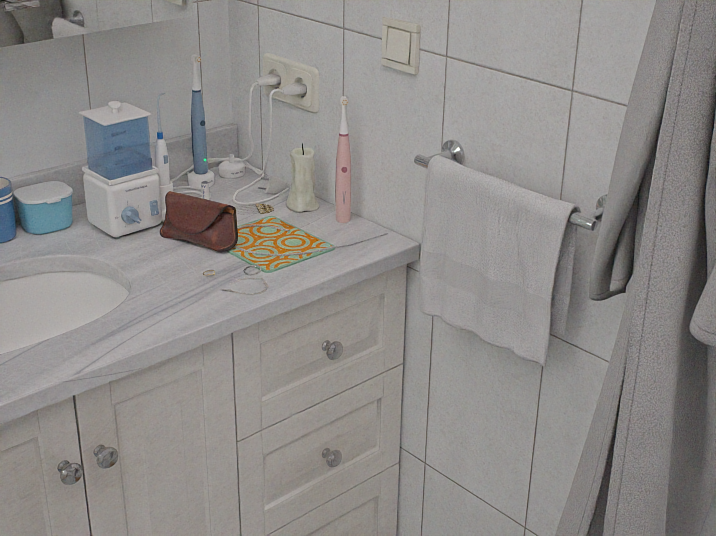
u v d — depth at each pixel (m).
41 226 1.821
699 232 1.292
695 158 1.223
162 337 1.512
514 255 1.557
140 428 1.570
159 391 1.578
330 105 1.910
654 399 1.327
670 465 1.477
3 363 1.441
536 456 1.764
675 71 1.171
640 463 1.360
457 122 1.679
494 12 1.556
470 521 1.950
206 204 1.769
